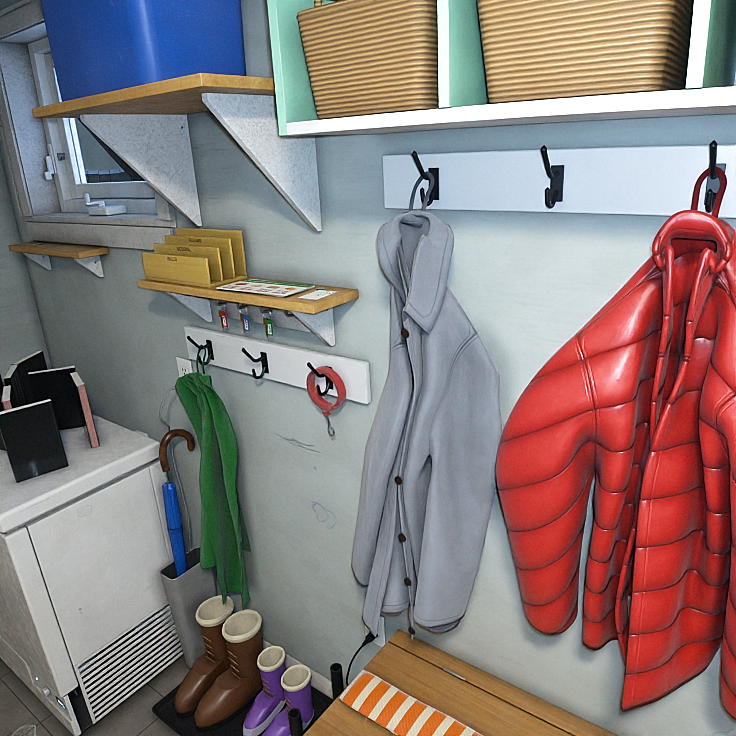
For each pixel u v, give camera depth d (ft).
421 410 3.657
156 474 6.076
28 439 5.328
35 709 6.249
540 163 3.133
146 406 6.607
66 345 7.346
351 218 4.071
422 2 2.428
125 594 6.014
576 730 4.173
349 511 5.080
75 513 5.410
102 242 6.000
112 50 3.407
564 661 4.195
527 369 3.638
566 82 2.227
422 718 4.268
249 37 4.092
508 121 2.661
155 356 6.156
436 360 3.587
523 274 3.456
